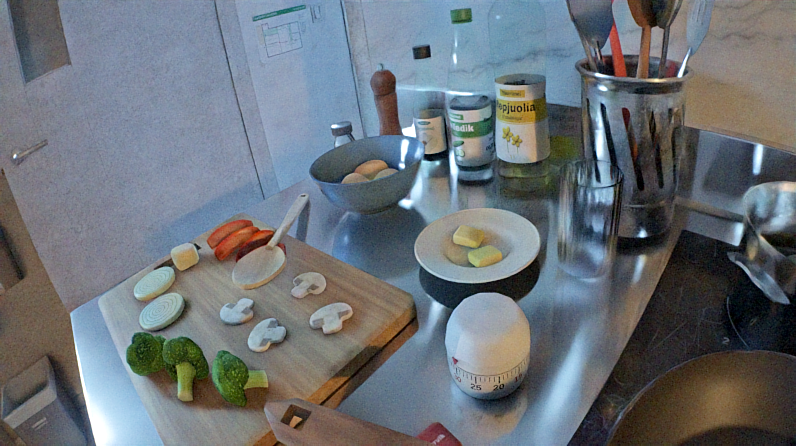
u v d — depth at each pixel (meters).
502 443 0.286
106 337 0.450
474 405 0.319
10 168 0.968
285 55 1.863
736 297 0.308
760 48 0.370
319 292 0.440
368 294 0.428
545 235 0.499
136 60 1.221
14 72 0.908
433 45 0.738
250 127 1.657
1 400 1.075
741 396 0.236
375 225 0.582
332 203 0.576
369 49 0.861
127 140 1.267
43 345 1.319
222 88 1.491
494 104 0.673
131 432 0.326
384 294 0.424
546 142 0.561
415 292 0.449
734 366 0.239
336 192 0.546
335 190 0.544
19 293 1.217
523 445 0.281
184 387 0.326
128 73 1.212
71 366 1.425
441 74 0.755
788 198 0.322
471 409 0.316
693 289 0.367
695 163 0.474
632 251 0.444
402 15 0.757
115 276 1.326
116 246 1.311
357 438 0.217
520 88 0.522
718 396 0.242
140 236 1.375
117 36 1.148
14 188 0.991
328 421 0.225
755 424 0.228
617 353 0.333
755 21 0.361
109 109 1.193
